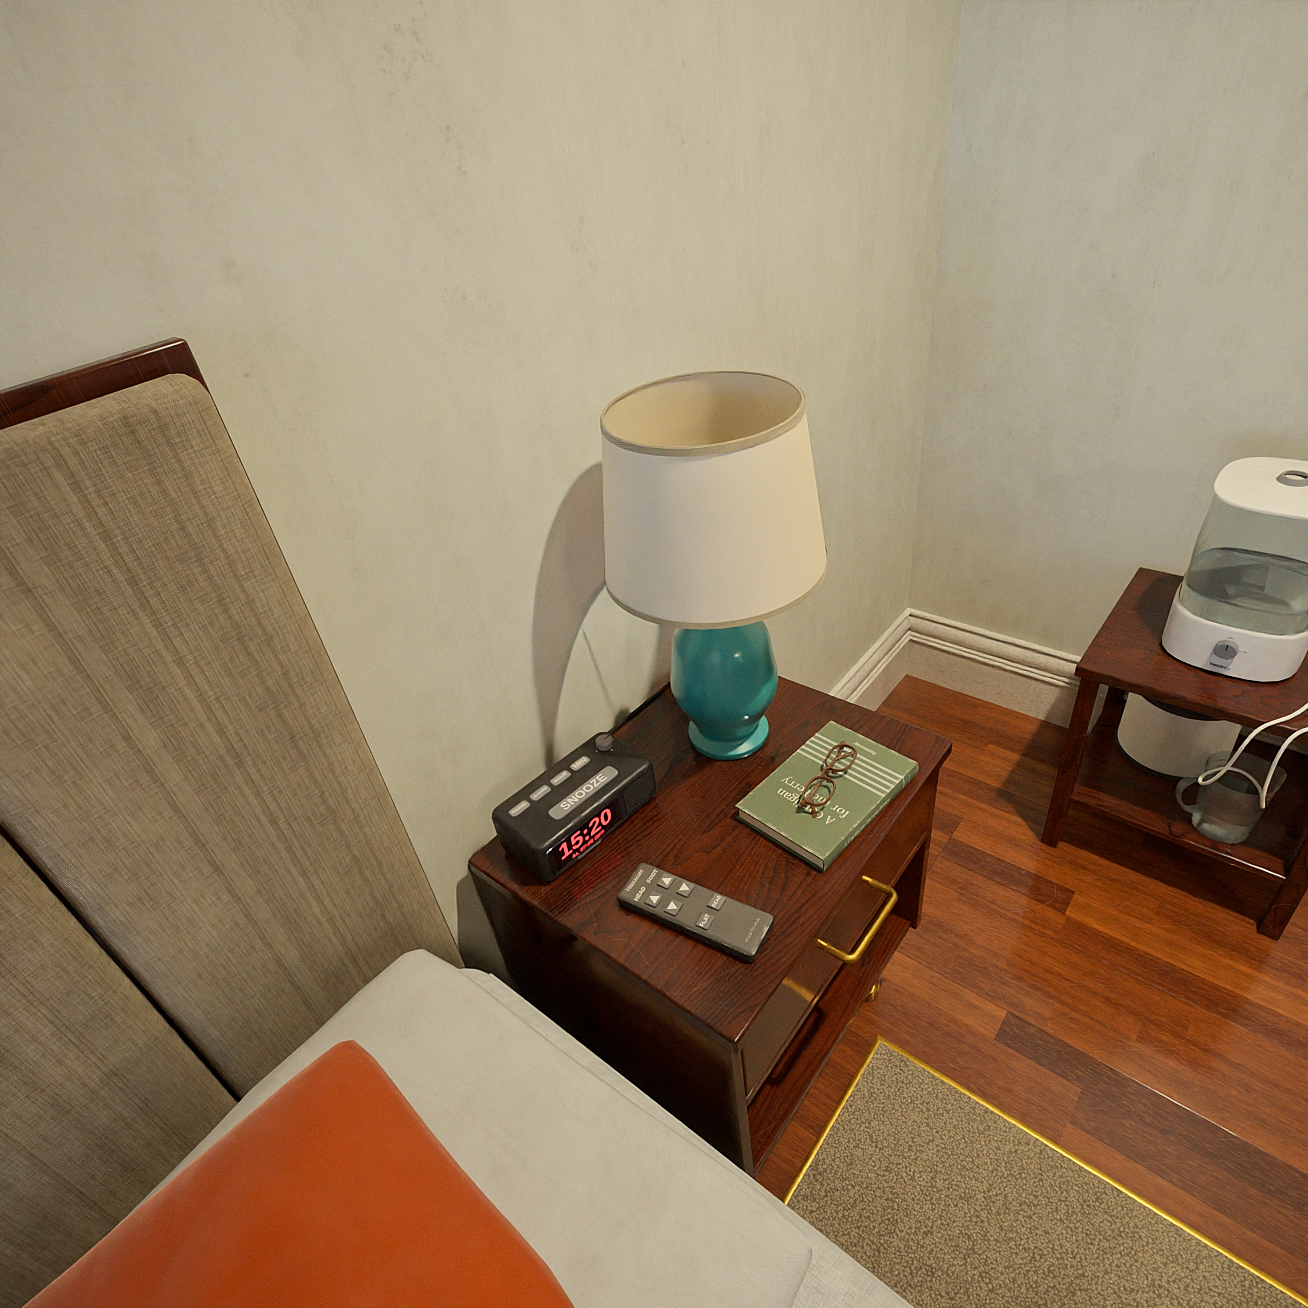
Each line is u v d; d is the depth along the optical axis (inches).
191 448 23.38
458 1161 24.52
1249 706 50.20
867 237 52.60
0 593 21.03
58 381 21.89
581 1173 24.37
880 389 60.69
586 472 39.34
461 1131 25.26
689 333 42.04
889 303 57.62
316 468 28.83
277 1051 32.70
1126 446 60.05
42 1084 25.87
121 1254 19.70
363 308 28.38
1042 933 59.37
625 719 46.52
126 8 21.31
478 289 31.65
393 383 30.10
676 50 35.67
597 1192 23.89
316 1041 29.01
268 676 27.35
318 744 29.68
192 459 23.49
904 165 53.37
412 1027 28.69
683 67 36.27
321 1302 18.15
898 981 57.72
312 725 29.24
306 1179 20.37
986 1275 44.31
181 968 28.28
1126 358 57.12
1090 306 56.81
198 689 25.67
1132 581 61.54
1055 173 54.11
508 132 30.62
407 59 27.02
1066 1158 48.14
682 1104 39.42
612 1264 22.33
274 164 24.93
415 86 27.48
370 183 27.29
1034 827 66.75
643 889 36.56
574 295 35.41
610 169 34.84
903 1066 53.14
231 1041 30.84
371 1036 28.57
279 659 27.46
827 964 39.10
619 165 35.15
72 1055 26.30
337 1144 21.23
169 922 27.39
